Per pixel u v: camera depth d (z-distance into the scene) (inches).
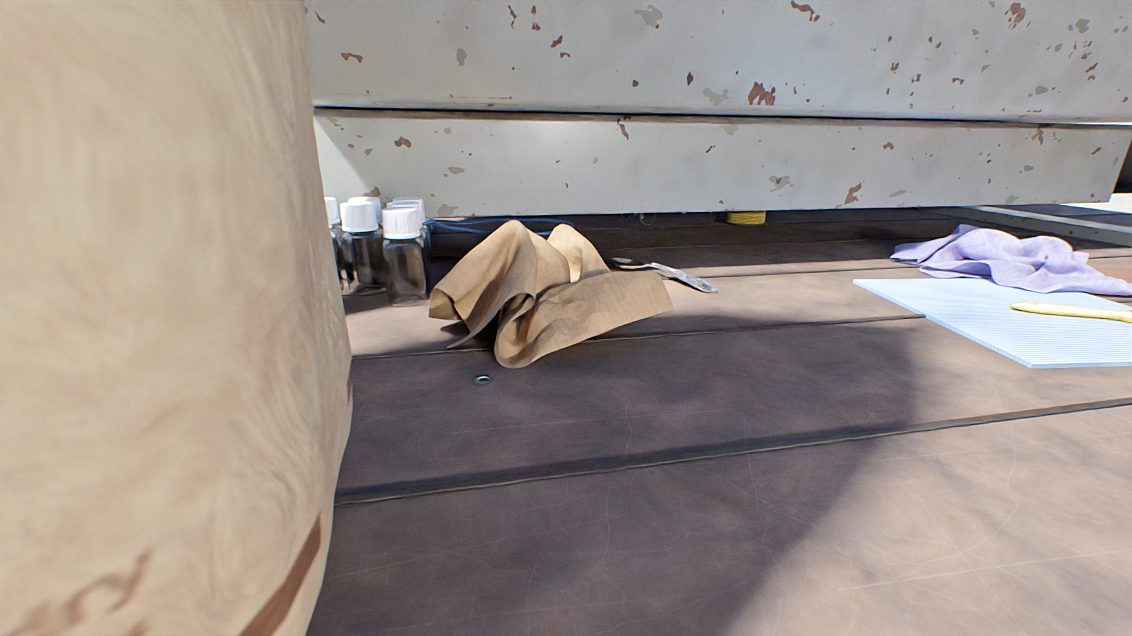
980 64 21.34
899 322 17.81
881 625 6.79
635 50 18.30
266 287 3.36
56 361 2.12
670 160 24.16
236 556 3.22
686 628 6.72
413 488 9.14
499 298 14.20
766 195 25.81
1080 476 9.83
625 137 23.35
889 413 11.97
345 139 20.97
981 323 17.38
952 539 8.26
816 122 25.08
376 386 12.94
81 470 2.28
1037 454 10.50
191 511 2.84
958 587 7.38
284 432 3.67
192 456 2.80
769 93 20.16
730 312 18.60
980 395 12.86
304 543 4.09
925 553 7.97
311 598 4.39
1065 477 9.80
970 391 13.05
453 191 22.54
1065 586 7.42
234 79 2.97
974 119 26.44
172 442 2.66
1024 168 28.61
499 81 17.93
